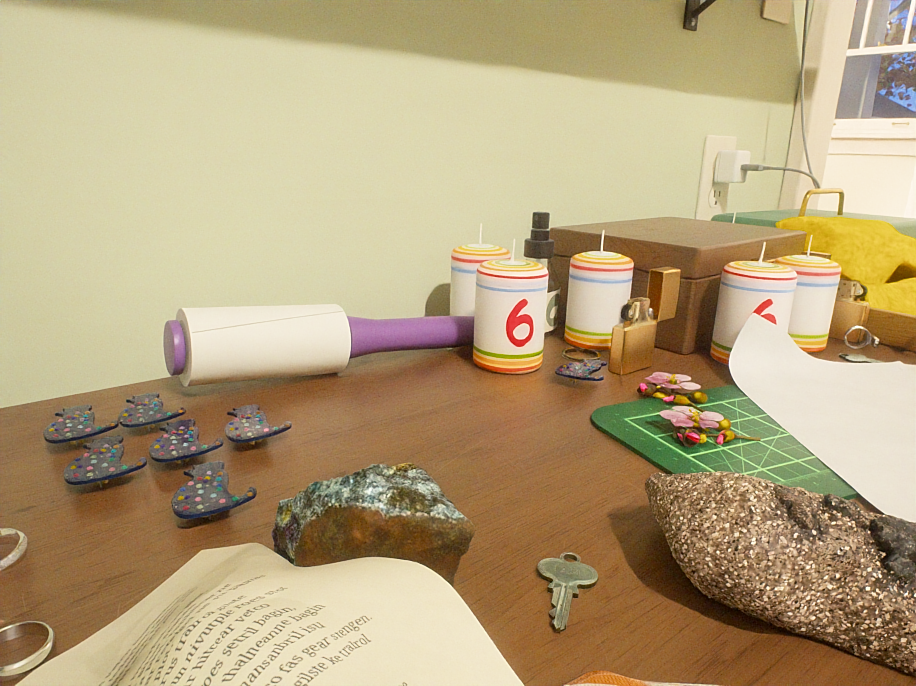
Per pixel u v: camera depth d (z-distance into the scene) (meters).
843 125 3.847
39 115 0.383
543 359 0.496
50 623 0.214
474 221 0.613
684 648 0.211
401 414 0.387
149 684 0.143
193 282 0.463
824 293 0.515
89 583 0.233
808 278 0.513
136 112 0.414
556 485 0.311
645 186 0.765
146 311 0.448
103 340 0.435
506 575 0.244
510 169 0.626
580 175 0.690
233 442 0.345
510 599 0.231
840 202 0.797
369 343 0.452
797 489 0.226
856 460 0.338
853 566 0.205
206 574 0.212
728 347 0.486
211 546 0.256
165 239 0.444
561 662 0.204
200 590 0.182
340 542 0.201
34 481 0.301
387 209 0.550
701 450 0.345
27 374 0.412
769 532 0.211
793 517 0.211
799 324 0.524
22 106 0.377
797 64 0.916
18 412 0.374
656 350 0.526
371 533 0.199
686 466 0.327
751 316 0.460
